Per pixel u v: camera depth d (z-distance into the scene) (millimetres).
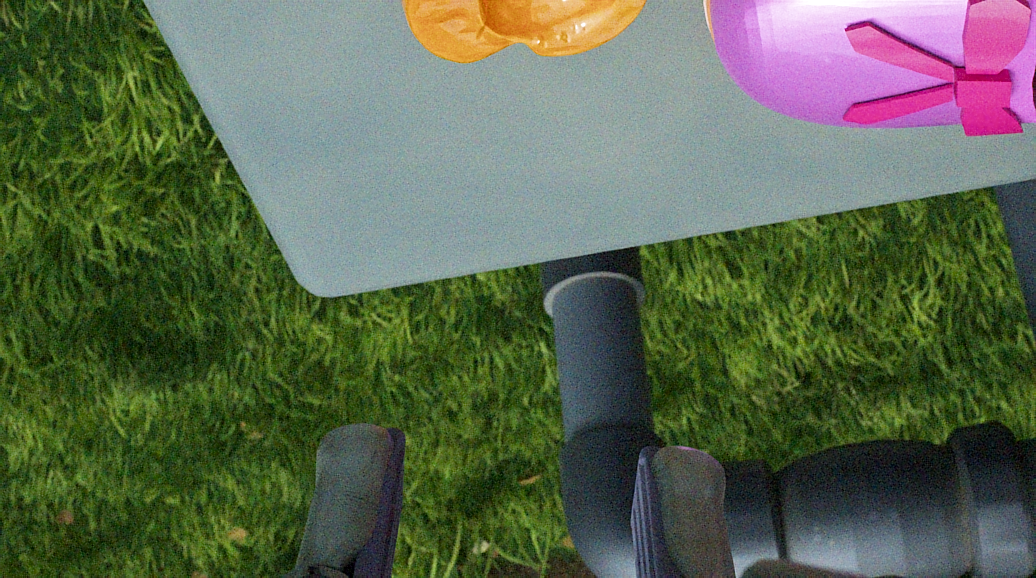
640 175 566
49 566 2484
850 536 904
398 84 519
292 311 1943
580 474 960
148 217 1819
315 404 2112
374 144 542
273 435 2141
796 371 2191
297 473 2252
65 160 1686
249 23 492
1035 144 569
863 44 466
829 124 508
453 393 2156
